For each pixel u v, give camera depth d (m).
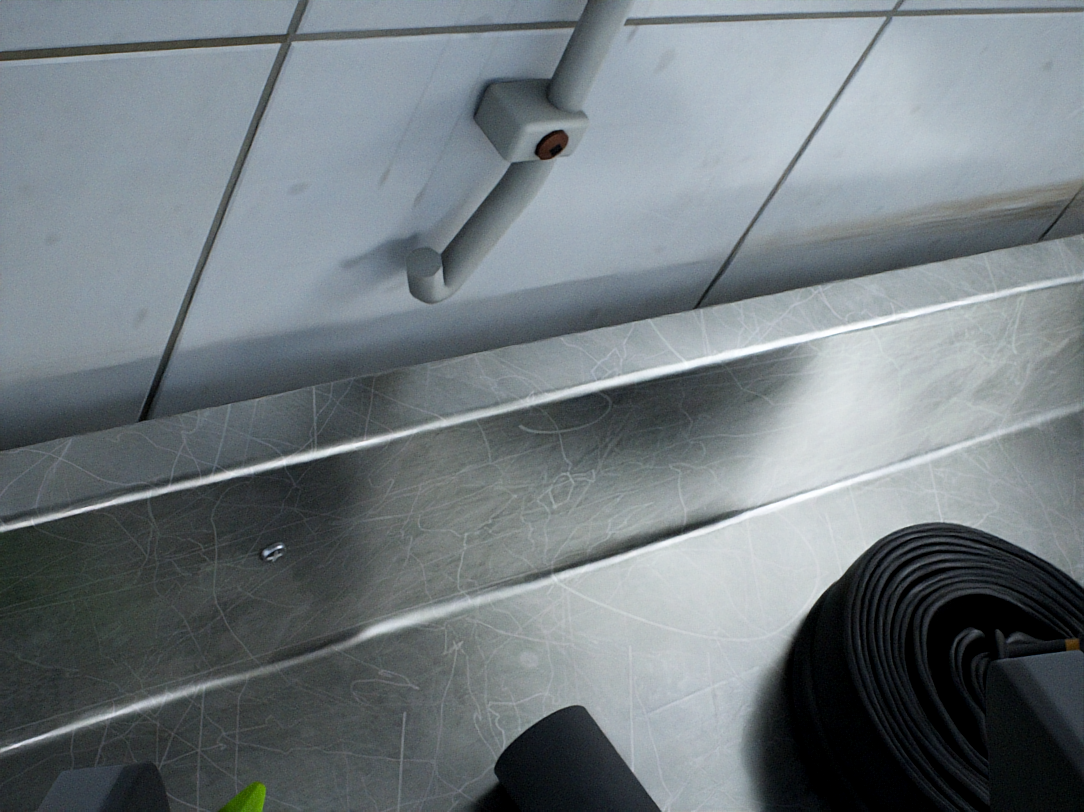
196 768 0.457
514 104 0.394
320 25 0.350
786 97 0.483
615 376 0.472
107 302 0.383
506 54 0.394
